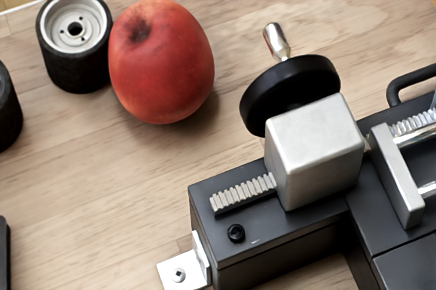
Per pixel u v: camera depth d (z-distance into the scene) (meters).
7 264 0.597
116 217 0.614
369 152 0.572
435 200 0.570
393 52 0.671
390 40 0.675
